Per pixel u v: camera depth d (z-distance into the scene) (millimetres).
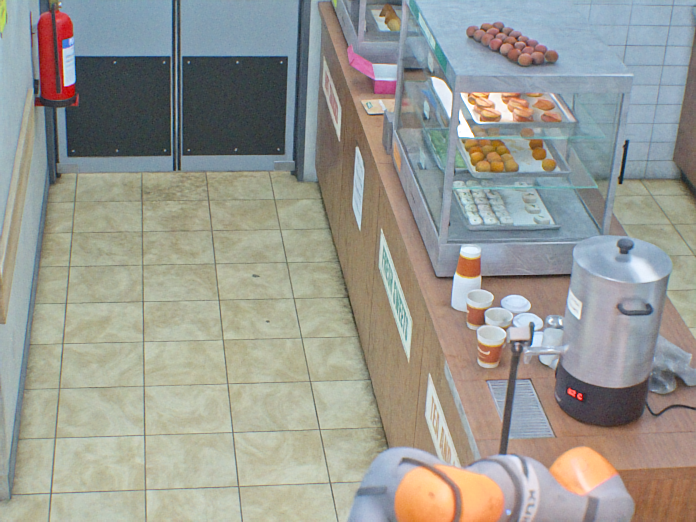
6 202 4565
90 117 6437
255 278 5840
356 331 5509
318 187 6641
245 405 5023
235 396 5070
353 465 4743
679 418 3499
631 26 6516
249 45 6375
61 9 6178
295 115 6571
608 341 3314
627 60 6598
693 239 6365
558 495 2495
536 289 4044
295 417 4973
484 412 3480
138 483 4596
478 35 3969
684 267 6121
